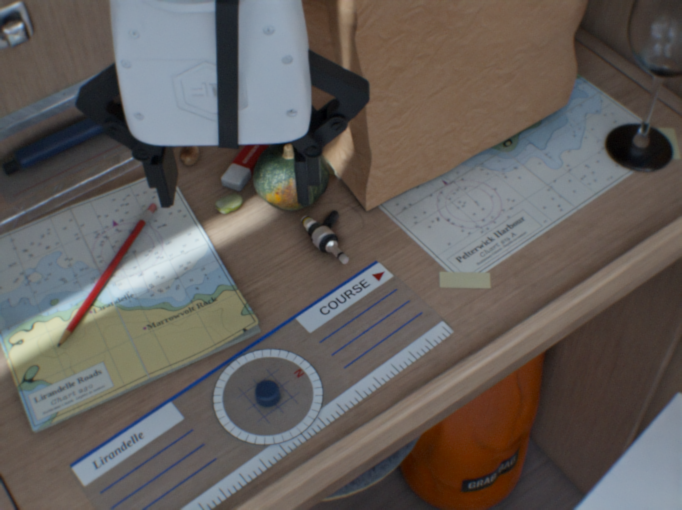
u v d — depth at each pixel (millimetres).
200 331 813
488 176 925
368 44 738
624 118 972
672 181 914
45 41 902
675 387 1255
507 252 864
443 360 793
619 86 1004
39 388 781
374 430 731
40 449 751
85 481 729
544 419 1591
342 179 921
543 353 1434
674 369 1237
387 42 750
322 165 888
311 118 540
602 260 854
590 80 1011
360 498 1611
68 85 953
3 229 902
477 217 892
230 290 838
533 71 894
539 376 1436
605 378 1360
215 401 769
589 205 897
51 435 759
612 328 1283
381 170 857
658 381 1269
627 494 682
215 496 719
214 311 825
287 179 868
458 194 911
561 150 944
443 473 1465
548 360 1481
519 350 794
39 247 879
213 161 951
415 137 851
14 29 849
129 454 743
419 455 1491
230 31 440
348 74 509
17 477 736
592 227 880
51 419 762
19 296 843
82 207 908
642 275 944
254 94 482
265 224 895
